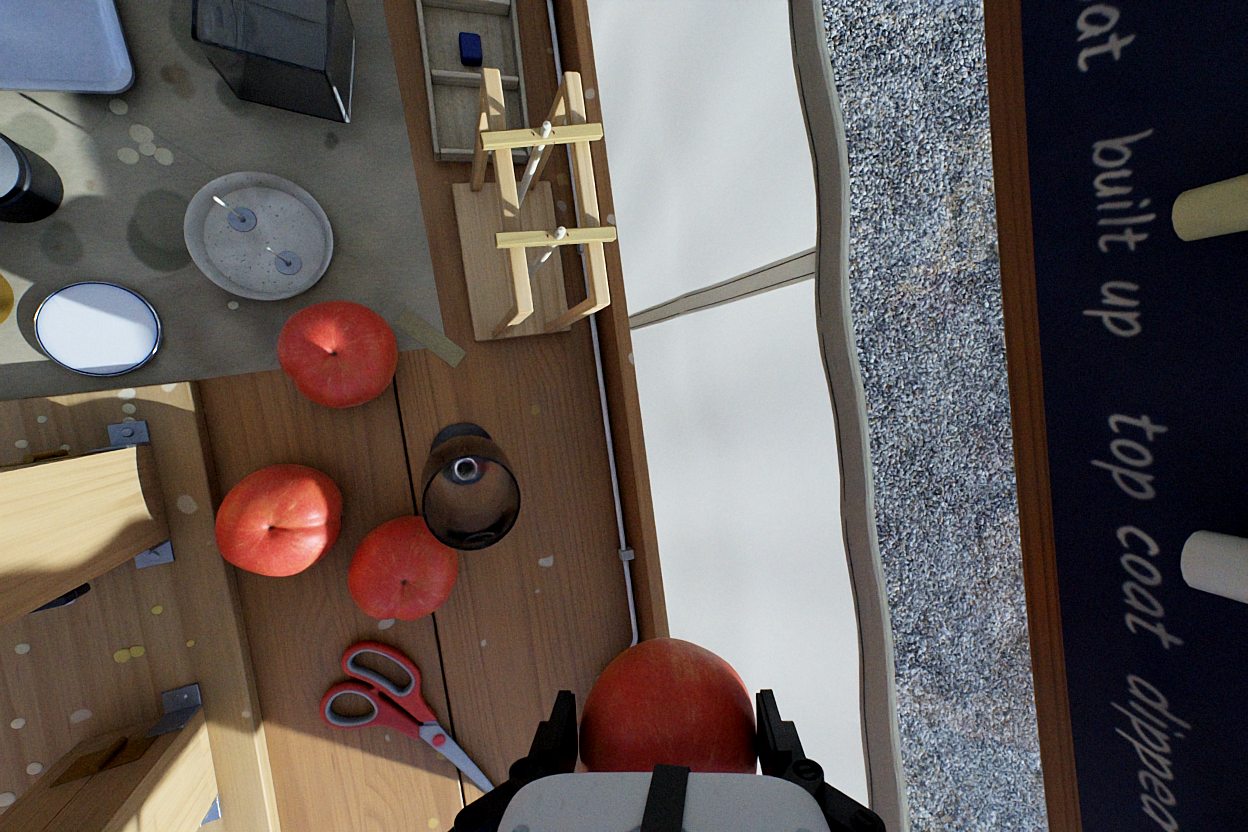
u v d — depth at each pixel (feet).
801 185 1.261
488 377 1.642
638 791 0.553
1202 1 0.500
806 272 1.247
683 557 2.233
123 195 1.343
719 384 1.713
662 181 1.983
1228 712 0.559
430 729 1.596
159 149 1.361
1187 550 0.510
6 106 1.274
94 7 1.316
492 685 1.677
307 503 1.293
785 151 1.283
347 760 1.550
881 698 1.237
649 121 1.943
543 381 1.697
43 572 0.956
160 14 1.357
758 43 1.309
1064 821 0.740
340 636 1.532
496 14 1.592
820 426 1.307
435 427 1.597
